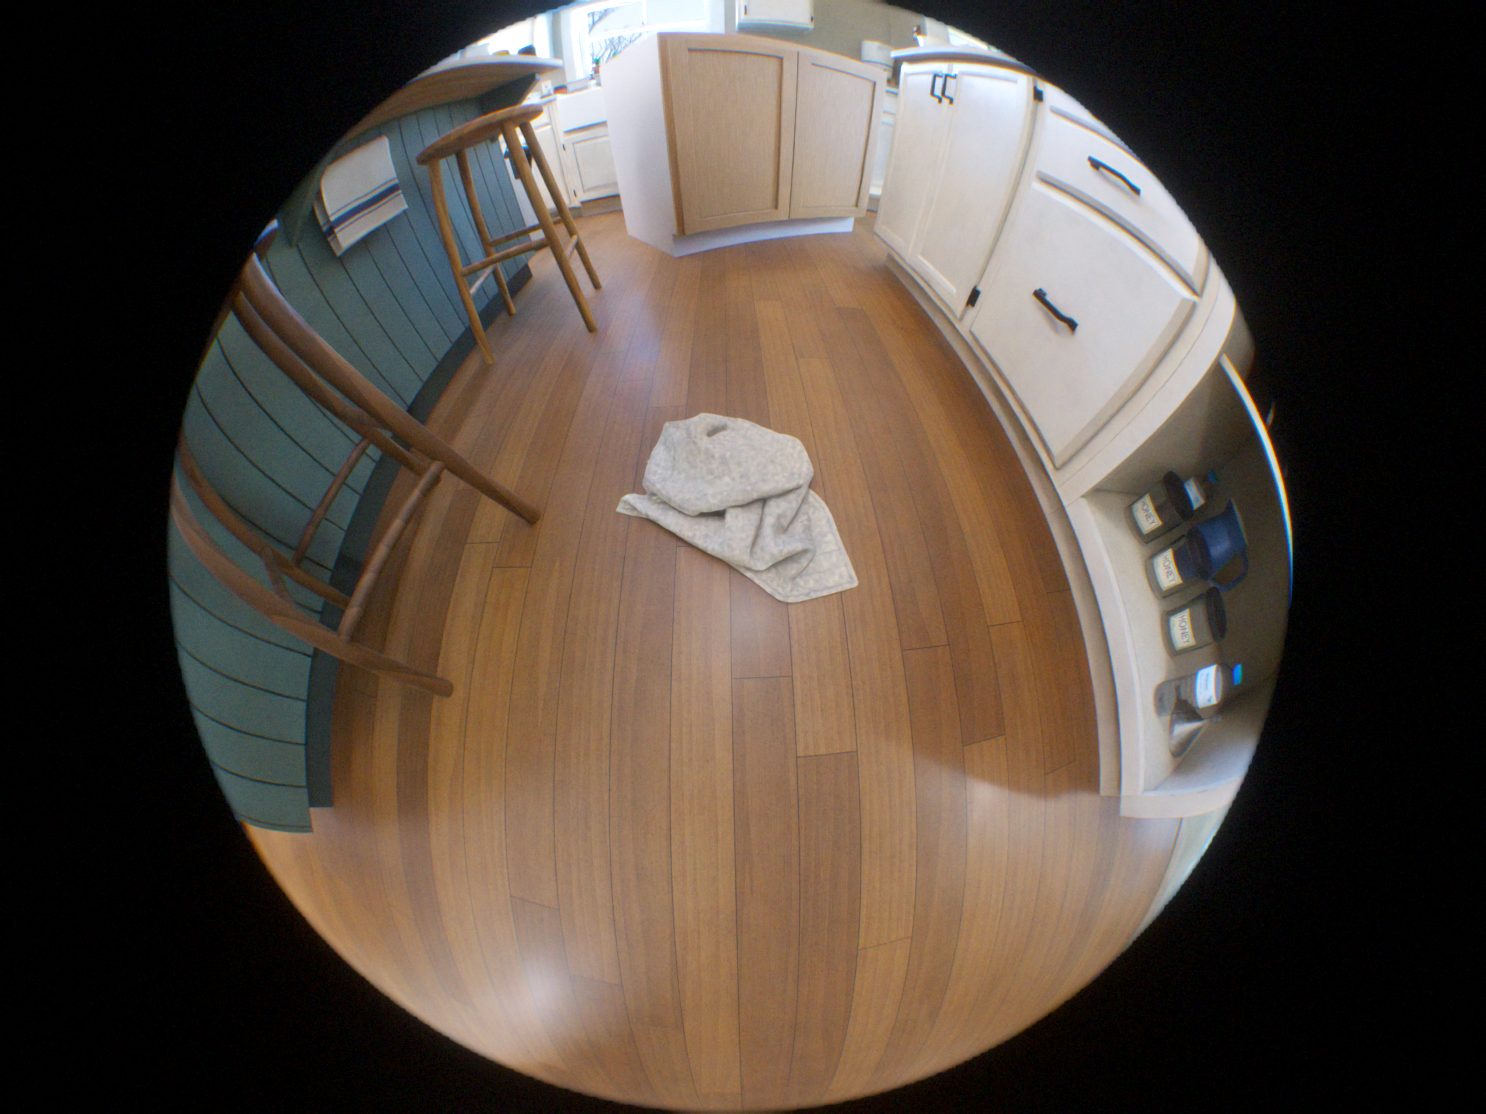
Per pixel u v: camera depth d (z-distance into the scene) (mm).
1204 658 240
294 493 311
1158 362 189
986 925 236
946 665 426
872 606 468
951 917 258
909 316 833
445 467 354
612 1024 176
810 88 513
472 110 305
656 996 220
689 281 916
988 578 480
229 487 151
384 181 214
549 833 334
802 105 576
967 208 448
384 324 455
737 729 402
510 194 721
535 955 235
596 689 423
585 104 803
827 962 248
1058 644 424
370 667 277
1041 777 336
